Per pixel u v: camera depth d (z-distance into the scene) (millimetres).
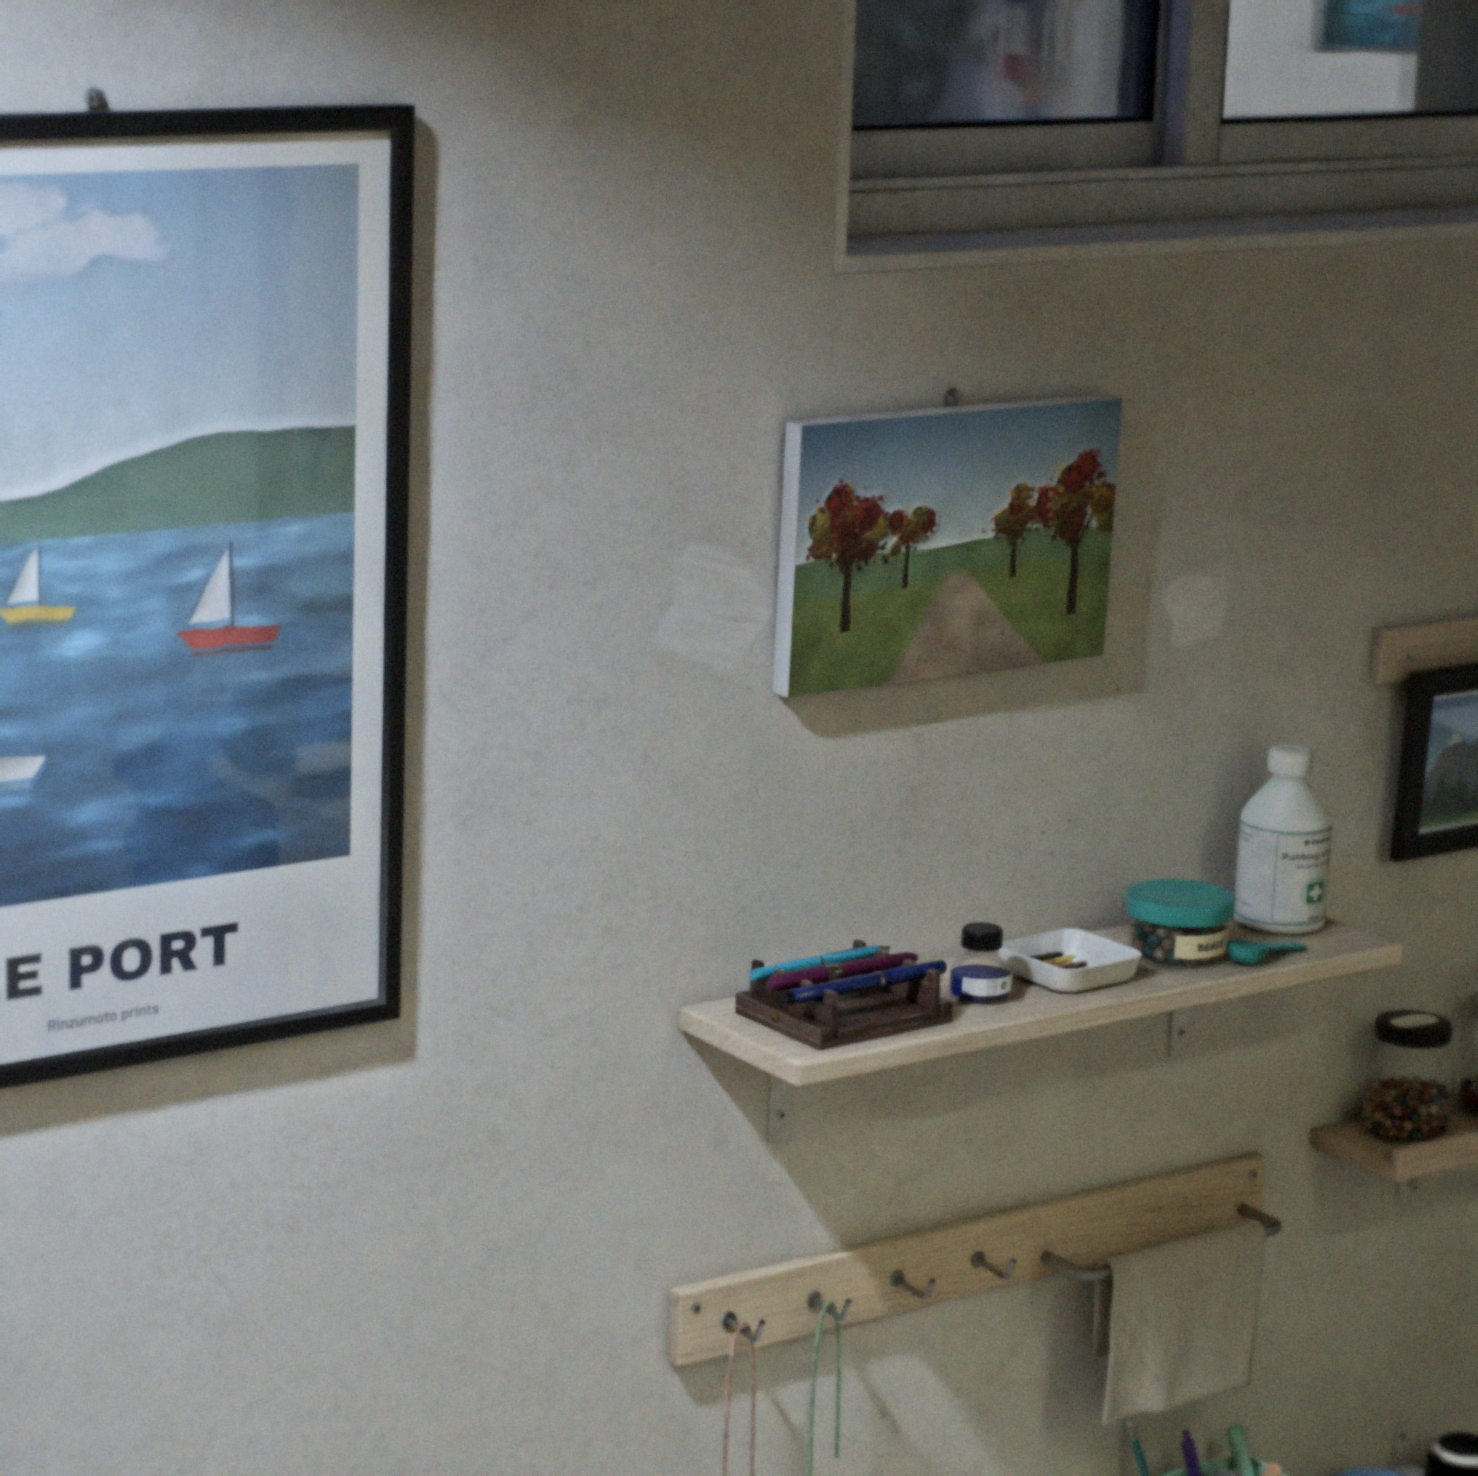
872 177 2945
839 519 2778
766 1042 2745
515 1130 2759
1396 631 3148
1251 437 3024
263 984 2601
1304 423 3053
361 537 2565
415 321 2565
